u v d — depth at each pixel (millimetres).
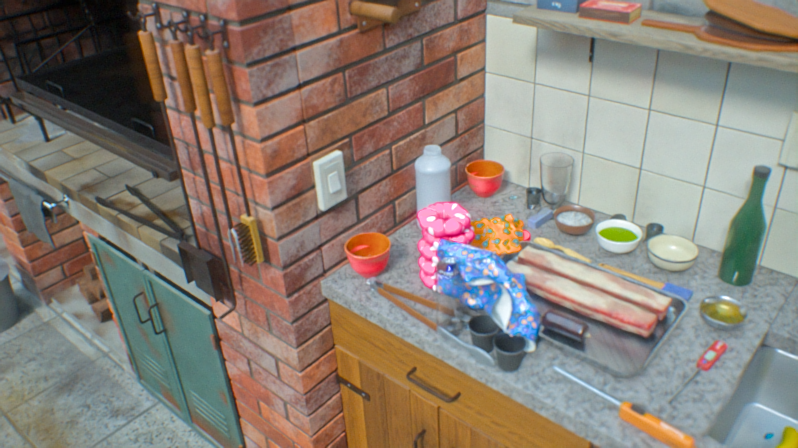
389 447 1741
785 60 1190
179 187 2115
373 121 1550
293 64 1318
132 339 2384
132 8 2790
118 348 2721
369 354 1604
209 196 1463
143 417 2455
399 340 1495
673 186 1608
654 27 1375
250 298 1647
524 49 1715
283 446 1907
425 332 1416
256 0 1208
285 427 1838
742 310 1385
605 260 1598
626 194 1701
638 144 1621
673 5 1437
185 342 2046
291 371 1660
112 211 2009
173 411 2401
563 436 1271
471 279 1288
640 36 1341
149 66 1375
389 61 1529
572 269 1497
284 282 1495
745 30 1234
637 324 1352
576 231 1655
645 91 1552
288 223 1445
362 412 1752
